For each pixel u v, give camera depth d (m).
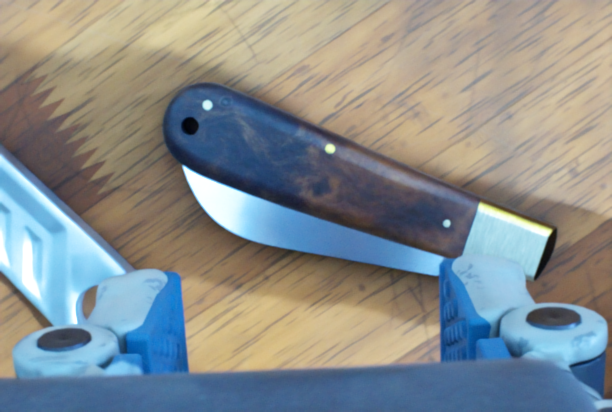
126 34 0.294
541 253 0.281
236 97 0.282
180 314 0.176
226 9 0.292
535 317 0.146
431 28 0.289
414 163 0.294
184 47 0.294
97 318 0.158
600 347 0.141
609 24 0.286
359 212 0.282
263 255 0.299
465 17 0.288
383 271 0.298
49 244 0.294
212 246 0.299
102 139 0.298
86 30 0.294
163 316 0.162
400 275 0.297
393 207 0.281
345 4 0.290
